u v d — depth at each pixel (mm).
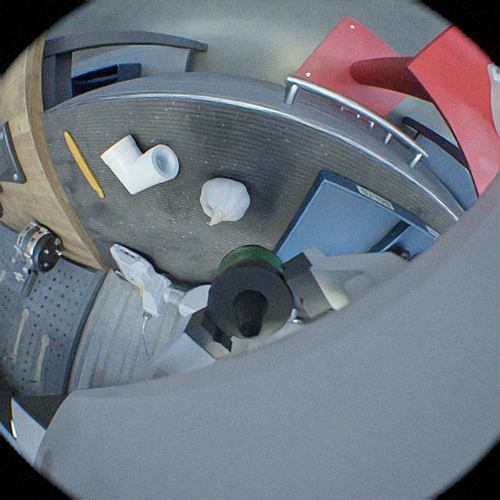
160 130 146
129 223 277
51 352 292
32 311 322
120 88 140
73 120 116
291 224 221
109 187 212
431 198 152
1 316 226
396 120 632
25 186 200
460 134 109
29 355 239
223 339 68
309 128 133
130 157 145
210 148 162
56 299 386
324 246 253
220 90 153
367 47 343
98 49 308
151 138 153
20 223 353
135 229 289
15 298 300
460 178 577
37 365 239
